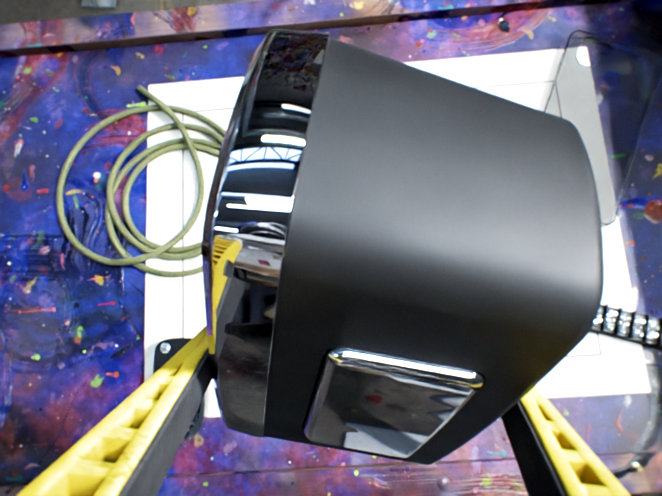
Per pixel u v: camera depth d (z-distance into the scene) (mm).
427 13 457
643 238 414
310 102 94
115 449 98
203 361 128
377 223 88
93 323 426
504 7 456
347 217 88
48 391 417
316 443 167
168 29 466
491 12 461
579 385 393
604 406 389
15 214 450
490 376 107
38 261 440
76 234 443
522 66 451
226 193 87
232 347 112
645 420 386
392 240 88
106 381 416
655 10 454
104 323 426
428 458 160
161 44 477
